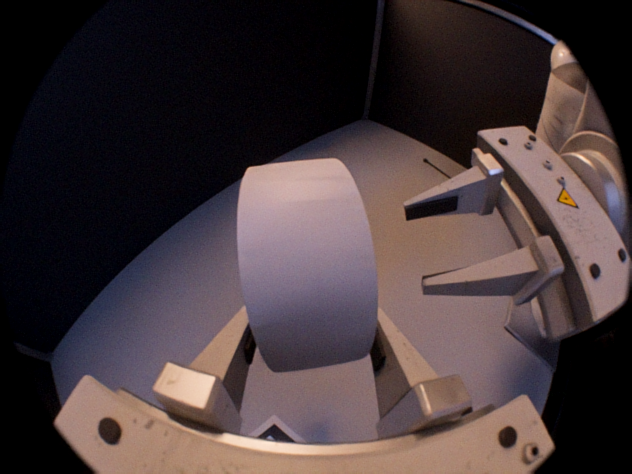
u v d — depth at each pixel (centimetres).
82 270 26.2
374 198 50.9
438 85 50.7
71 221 20.6
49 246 16.8
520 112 33.9
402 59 52.1
